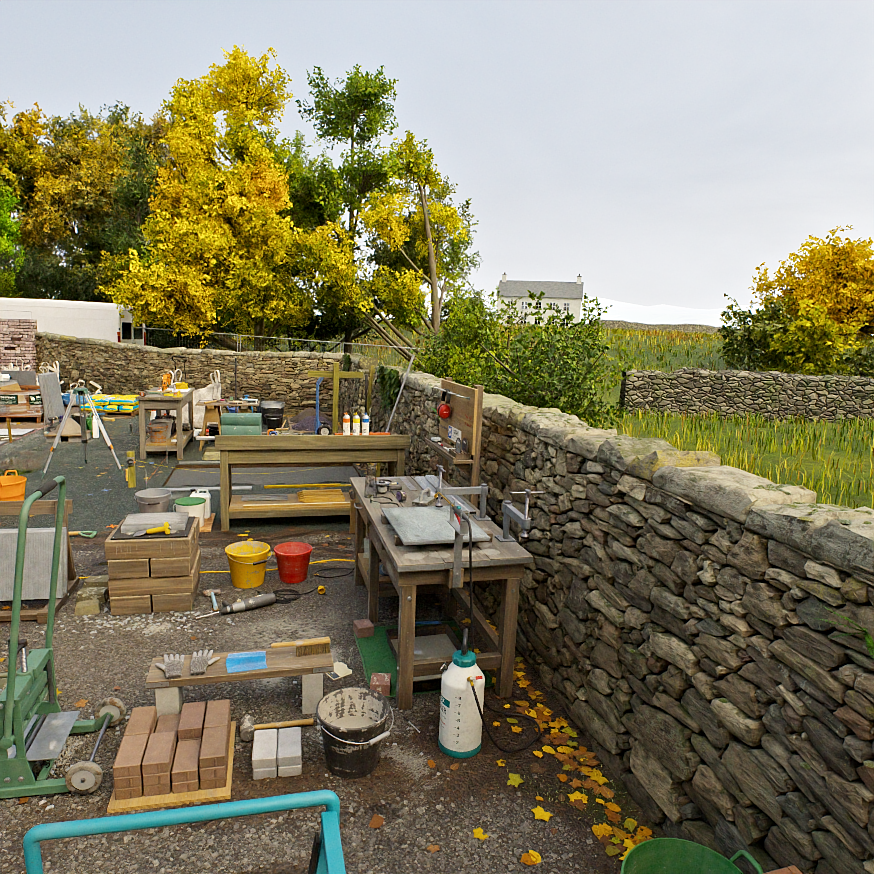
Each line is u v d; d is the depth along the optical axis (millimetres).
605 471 2952
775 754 1884
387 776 2617
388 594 4045
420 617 4144
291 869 2122
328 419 12842
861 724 1608
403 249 24756
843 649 1713
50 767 2474
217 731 2600
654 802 2392
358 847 2234
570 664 3136
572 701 3081
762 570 1993
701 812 2220
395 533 3350
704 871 1910
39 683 2594
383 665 3517
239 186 20132
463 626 4039
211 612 4072
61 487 2615
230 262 20109
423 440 6301
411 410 6916
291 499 6161
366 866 2151
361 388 10725
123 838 2208
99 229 31781
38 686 2581
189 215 19869
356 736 2523
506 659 3205
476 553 3096
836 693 1678
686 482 2375
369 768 2614
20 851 2112
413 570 2920
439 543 3079
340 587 4578
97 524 5736
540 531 3588
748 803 1968
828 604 1763
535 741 2884
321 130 26797
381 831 2315
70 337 15137
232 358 13546
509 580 3136
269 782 2546
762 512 2008
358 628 3813
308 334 26096
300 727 2922
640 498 2651
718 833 2043
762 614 1962
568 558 3241
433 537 3106
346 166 24383
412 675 3080
